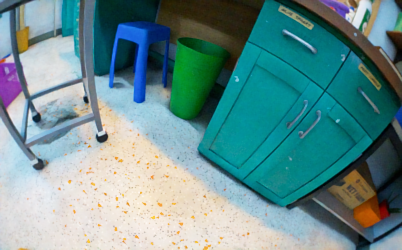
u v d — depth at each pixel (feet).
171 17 3.605
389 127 0.857
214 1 2.828
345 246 1.880
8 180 1.059
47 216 1.200
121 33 2.527
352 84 0.930
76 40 3.265
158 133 2.927
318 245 1.944
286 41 1.142
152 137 2.819
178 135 3.043
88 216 1.523
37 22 3.590
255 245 1.881
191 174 2.530
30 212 1.058
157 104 3.502
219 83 4.098
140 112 3.167
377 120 0.852
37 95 1.763
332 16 0.665
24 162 1.452
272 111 1.618
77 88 3.073
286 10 0.967
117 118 2.860
